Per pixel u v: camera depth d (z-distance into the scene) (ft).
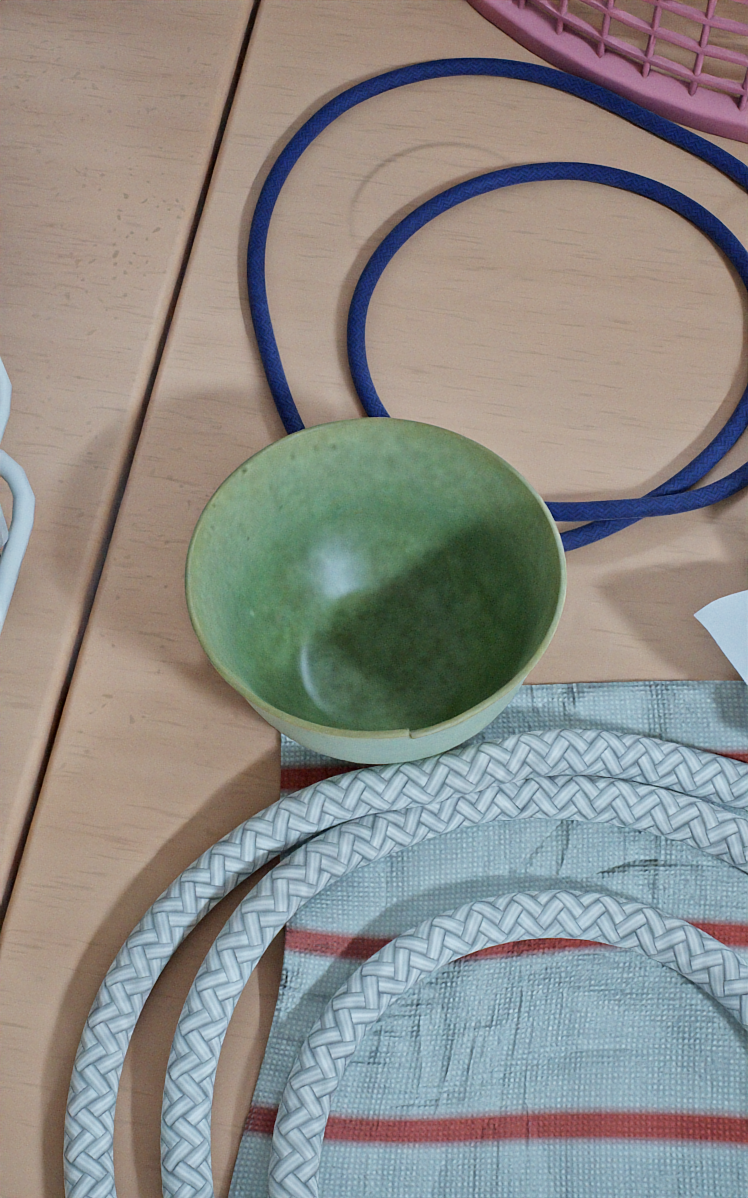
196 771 1.485
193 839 1.460
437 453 1.467
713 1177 1.333
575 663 1.517
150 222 1.728
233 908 1.434
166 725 1.503
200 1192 1.305
